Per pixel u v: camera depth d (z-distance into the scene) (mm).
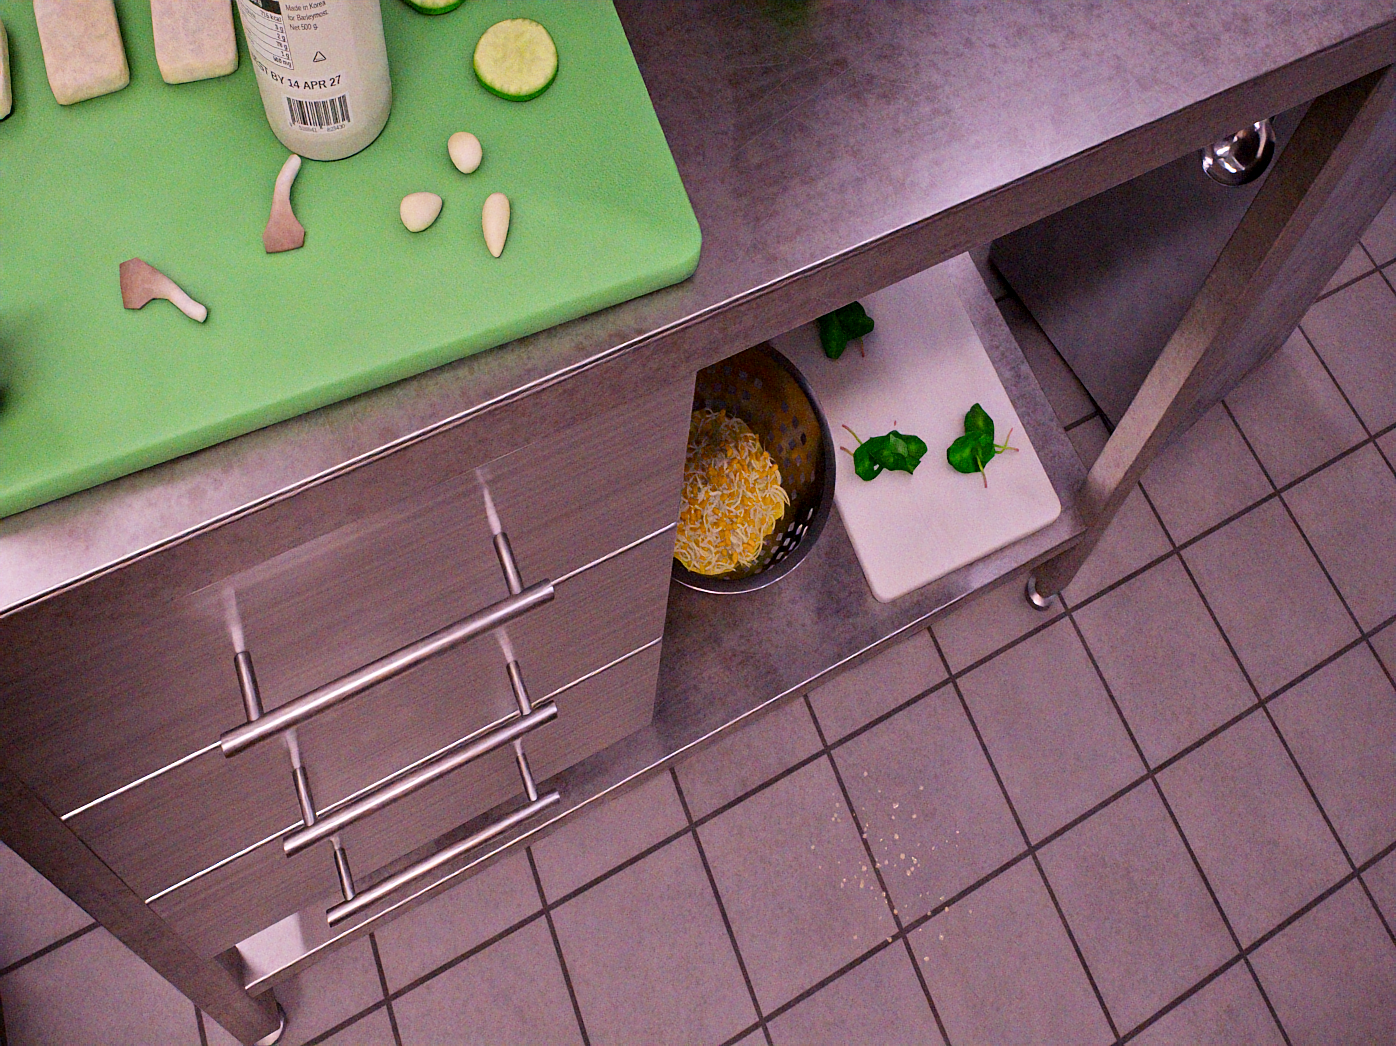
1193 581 1591
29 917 1272
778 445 1383
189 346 551
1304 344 1778
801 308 652
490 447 600
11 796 660
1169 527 1622
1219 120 739
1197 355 1139
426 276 580
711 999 1311
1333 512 1660
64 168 584
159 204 581
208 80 616
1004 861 1408
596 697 933
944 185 660
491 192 605
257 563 572
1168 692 1521
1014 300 1755
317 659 678
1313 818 1471
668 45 681
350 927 1118
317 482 552
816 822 1404
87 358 542
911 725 1466
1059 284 1651
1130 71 712
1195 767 1482
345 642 680
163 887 793
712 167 648
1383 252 1870
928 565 1322
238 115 609
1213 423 1701
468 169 602
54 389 534
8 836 689
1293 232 1014
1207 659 1546
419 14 650
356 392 563
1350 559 1631
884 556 1321
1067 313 1659
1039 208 705
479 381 577
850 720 1461
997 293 1757
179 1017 1248
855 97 680
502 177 610
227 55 611
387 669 637
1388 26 762
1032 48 711
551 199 608
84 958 1262
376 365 558
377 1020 1267
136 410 534
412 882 893
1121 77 709
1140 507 1630
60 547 520
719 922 1345
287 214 581
